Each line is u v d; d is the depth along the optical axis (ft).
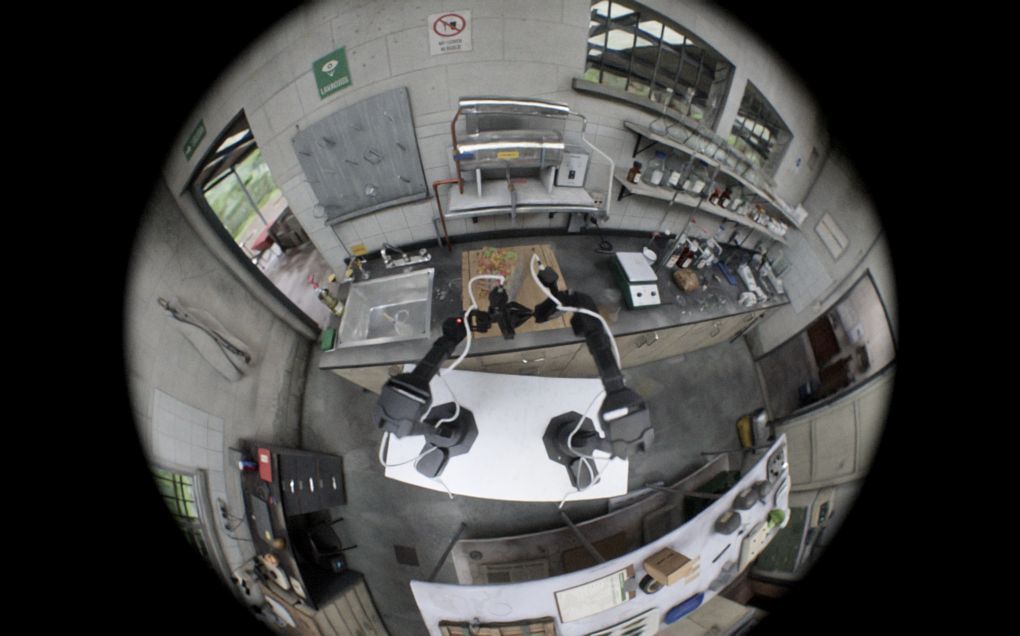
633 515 3.108
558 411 2.566
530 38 0.968
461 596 1.214
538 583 1.361
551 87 1.613
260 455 1.985
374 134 1.756
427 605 1.058
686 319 3.057
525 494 2.080
